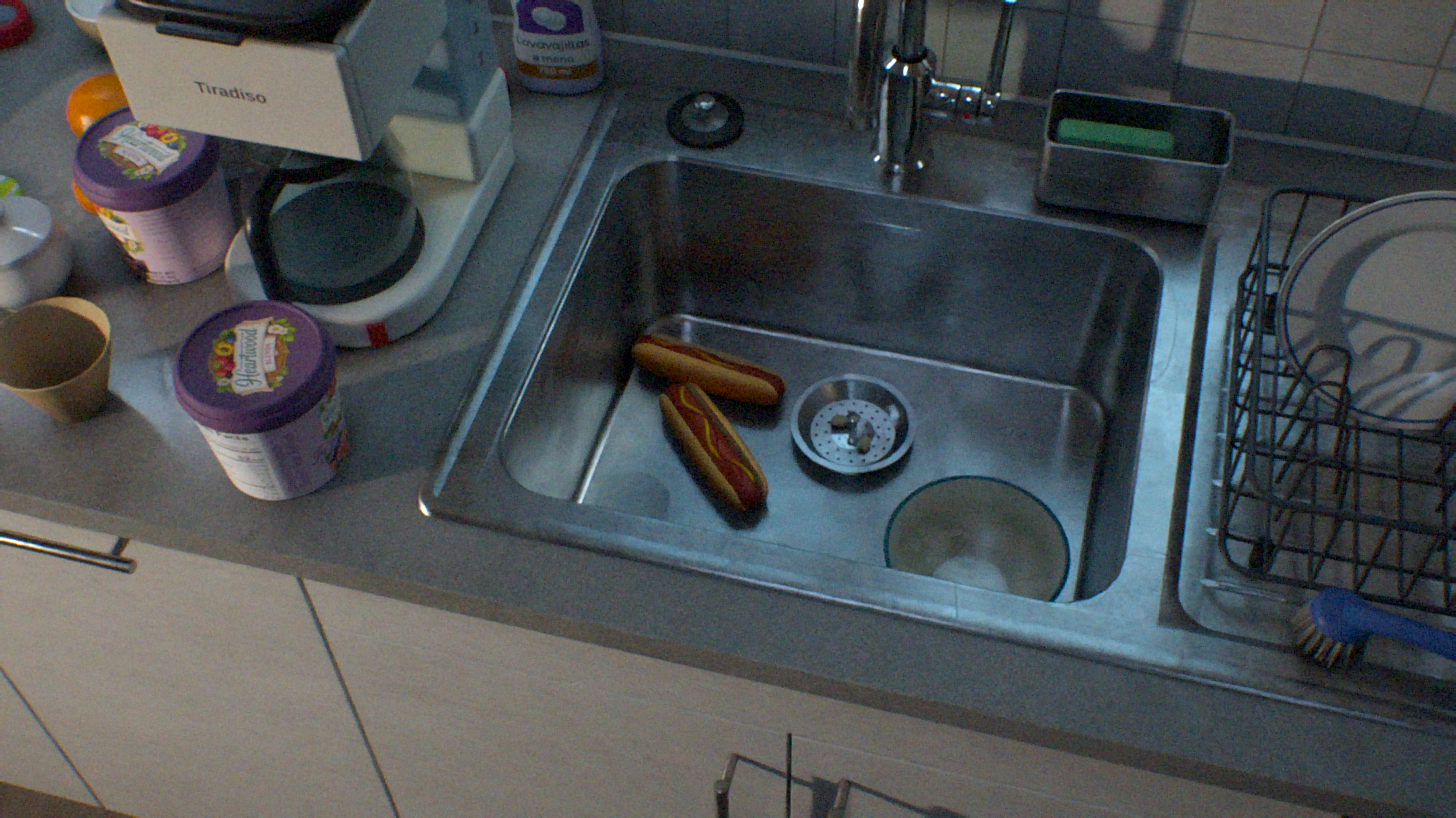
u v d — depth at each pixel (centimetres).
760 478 141.6
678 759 136.5
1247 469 107.7
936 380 151.6
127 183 127.2
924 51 136.2
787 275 150.1
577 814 151.3
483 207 137.0
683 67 151.3
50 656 156.1
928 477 144.7
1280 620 113.3
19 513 124.9
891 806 132.7
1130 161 131.6
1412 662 111.0
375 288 128.9
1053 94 135.9
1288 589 114.8
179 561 133.0
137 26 108.6
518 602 115.4
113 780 178.7
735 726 129.2
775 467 145.8
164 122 115.4
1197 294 131.6
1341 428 116.8
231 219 136.5
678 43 152.8
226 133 114.5
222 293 134.9
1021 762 121.3
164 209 128.4
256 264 119.8
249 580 132.3
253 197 117.5
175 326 132.7
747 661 112.3
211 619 139.9
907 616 113.5
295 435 115.8
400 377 128.7
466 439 124.3
